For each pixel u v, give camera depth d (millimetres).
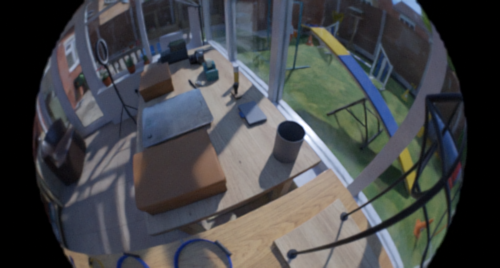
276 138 444
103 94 1471
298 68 2685
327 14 4316
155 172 374
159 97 708
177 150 418
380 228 88
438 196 966
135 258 253
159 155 407
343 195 393
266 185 443
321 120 1862
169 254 295
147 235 1029
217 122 592
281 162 488
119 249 873
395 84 2841
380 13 2417
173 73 859
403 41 2271
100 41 826
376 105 1386
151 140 512
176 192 344
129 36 4334
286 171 469
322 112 1954
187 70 869
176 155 408
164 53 894
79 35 677
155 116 589
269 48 3207
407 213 63
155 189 345
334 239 304
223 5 5356
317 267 265
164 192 342
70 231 704
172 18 4804
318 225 332
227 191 431
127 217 1098
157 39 1623
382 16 2409
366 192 1267
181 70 876
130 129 1787
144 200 324
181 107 617
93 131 1782
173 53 903
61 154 953
